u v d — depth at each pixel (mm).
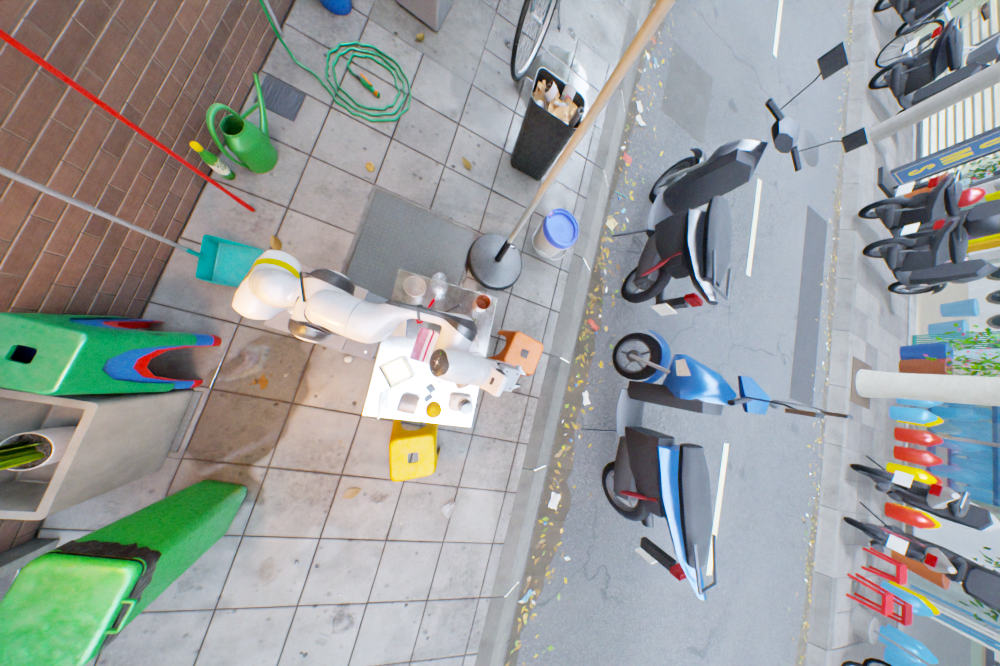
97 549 752
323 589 1327
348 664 1354
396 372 960
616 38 2255
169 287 1179
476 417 1654
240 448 1240
